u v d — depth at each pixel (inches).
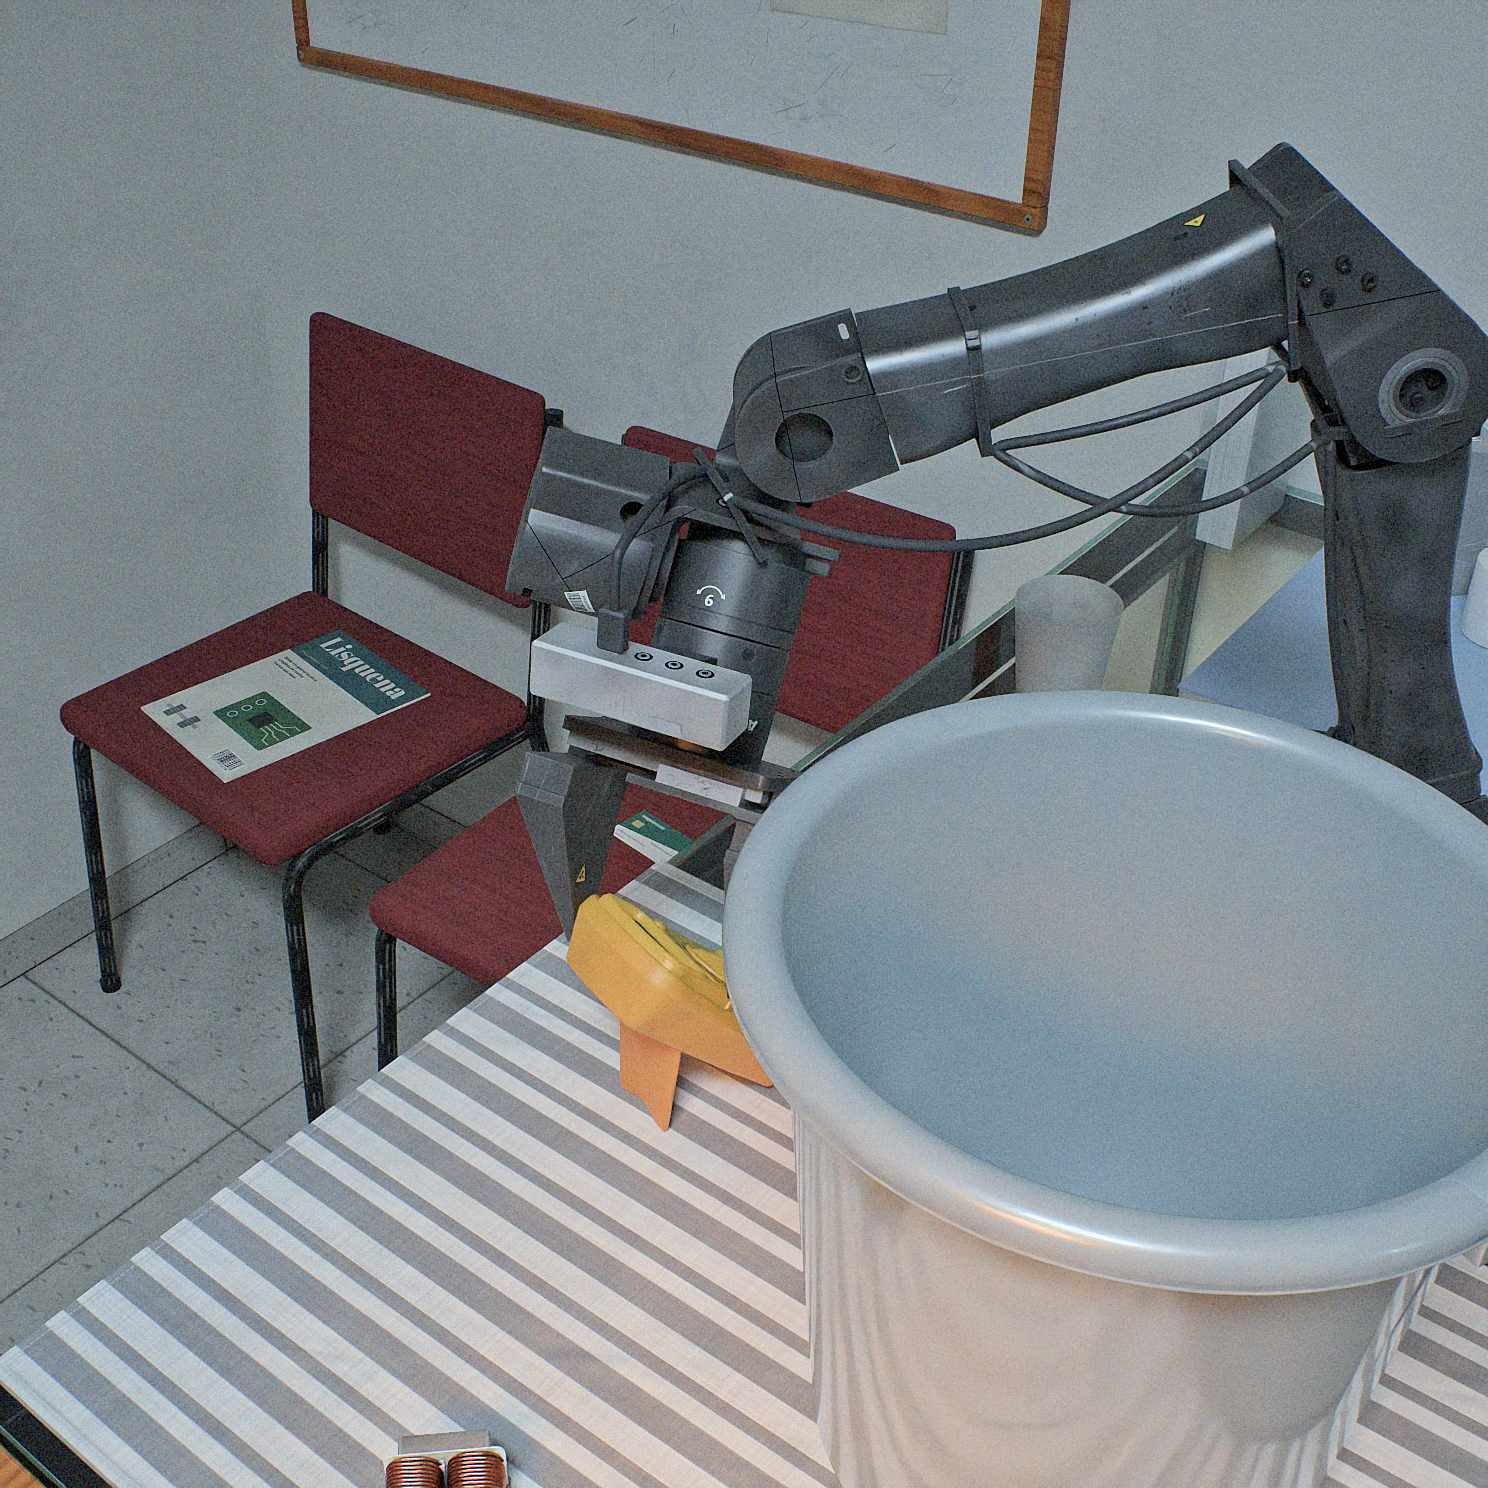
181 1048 88.32
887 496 70.58
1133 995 29.45
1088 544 54.99
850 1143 19.85
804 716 73.14
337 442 85.58
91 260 80.87
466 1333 29.97
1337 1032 27.27
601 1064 35.43
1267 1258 18.34
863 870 26.49
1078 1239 18.58
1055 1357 21.05
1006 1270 20.43
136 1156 82.27
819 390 28.15
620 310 74.94
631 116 69.11
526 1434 28.36
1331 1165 27.85
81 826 92.48
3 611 83.86
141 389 85.74
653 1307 30.51
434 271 80.95
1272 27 53.13
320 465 87.01
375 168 80.31
